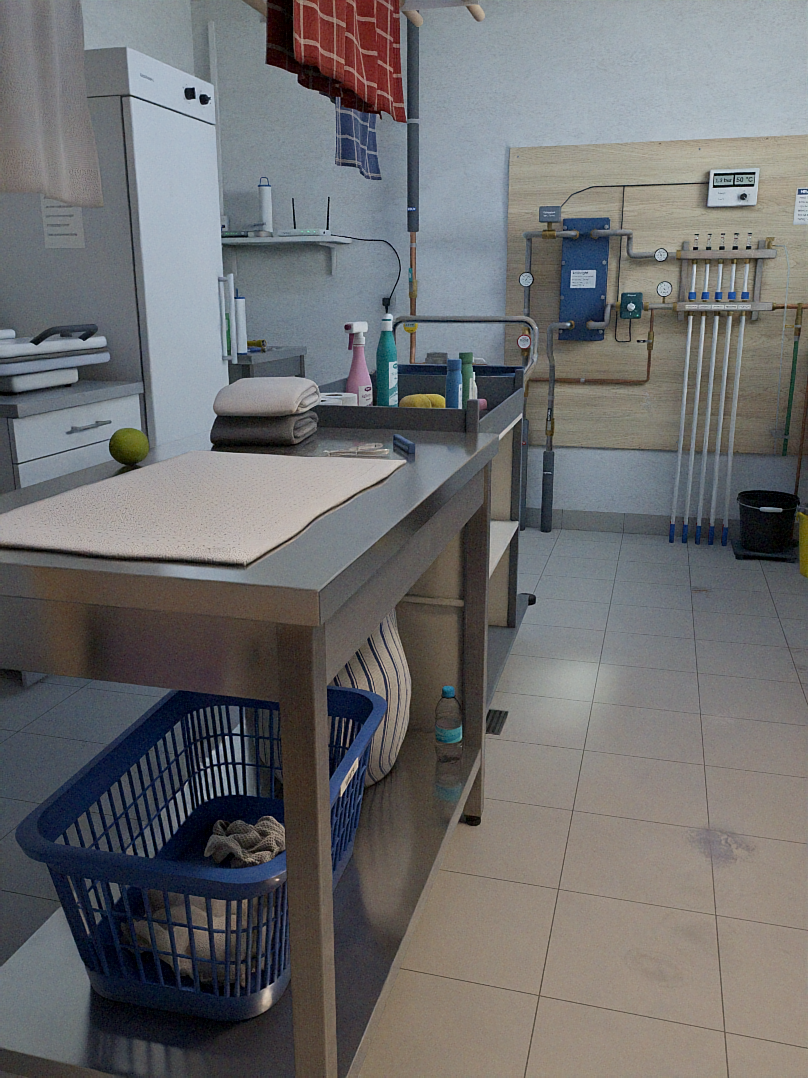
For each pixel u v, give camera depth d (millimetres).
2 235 3181
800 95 3863
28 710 2650
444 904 1808
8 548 1053
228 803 1729
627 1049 1462
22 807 2154
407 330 4433
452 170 4318
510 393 2638
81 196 1285
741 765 2327
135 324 3132
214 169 3496
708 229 4074
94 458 2948
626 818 2098
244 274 4725
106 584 970
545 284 4322
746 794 2195
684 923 1751
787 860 1942
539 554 4175
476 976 1619
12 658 1051
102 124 2980
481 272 4402
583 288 4153
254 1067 1186
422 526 1296
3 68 1116
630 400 4353
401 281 4516
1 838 2032
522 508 4547
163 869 1148
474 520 1879
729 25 3867
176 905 1407
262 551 1020
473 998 1569
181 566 982
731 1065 1431
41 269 3174
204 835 1681
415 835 1687
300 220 4574
